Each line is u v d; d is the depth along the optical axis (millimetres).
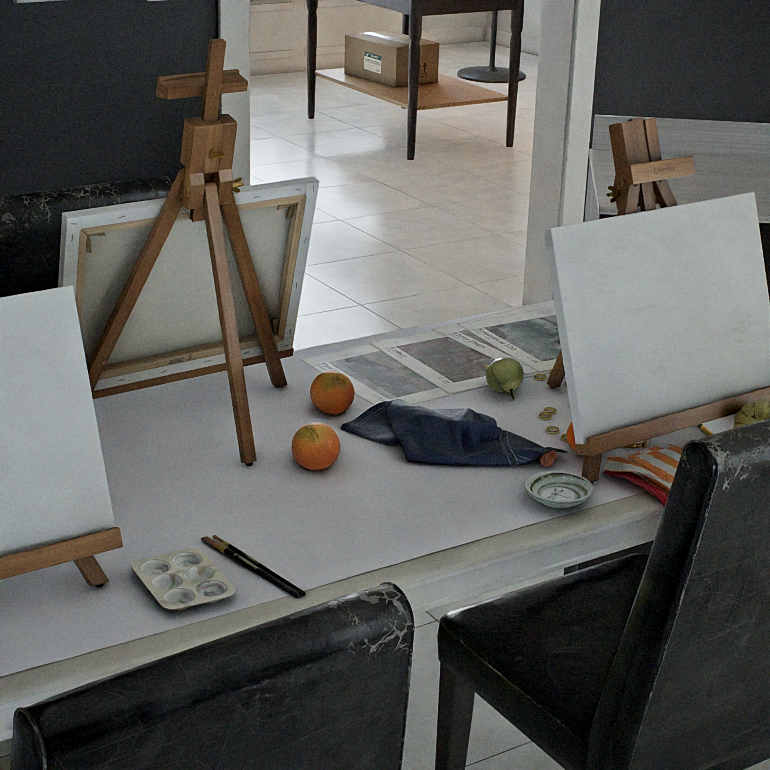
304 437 2139
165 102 3934
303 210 2270
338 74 7402
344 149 6985
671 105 4896
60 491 1788
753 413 2200
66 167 3849
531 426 2325
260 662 1332
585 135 4719
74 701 1247
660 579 1848
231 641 1337
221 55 2013
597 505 2087
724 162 3398
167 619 1781
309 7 7329
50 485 1781
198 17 3901
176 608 1778
